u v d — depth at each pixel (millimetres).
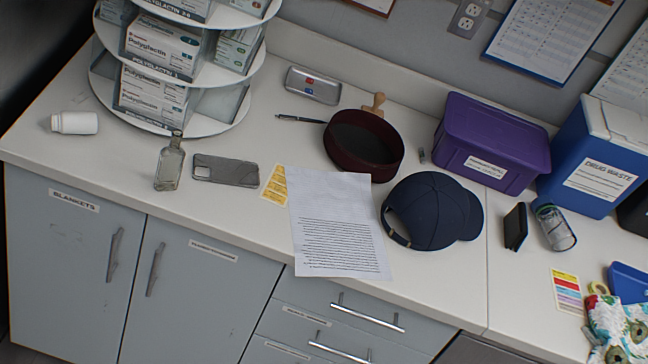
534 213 1612
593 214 1656
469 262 1422
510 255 1479
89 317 1646
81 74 1451
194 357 1677
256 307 1475
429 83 1699
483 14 1574
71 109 1368
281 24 1670
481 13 1573
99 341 1717
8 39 1210
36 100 1355
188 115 1421
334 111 1648
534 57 1601
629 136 1498
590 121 1501
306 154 1501
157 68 1266
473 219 1492
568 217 1643
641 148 1488
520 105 1725
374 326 1433
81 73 1453
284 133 1528
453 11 1587
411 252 1388
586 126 1508
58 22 1412
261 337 1553
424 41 1656
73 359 1813
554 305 1412
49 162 1254
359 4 1599
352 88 1742
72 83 1423
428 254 1400
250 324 1526
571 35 1547
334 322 1454
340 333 1477
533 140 1614
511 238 1476
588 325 1396
